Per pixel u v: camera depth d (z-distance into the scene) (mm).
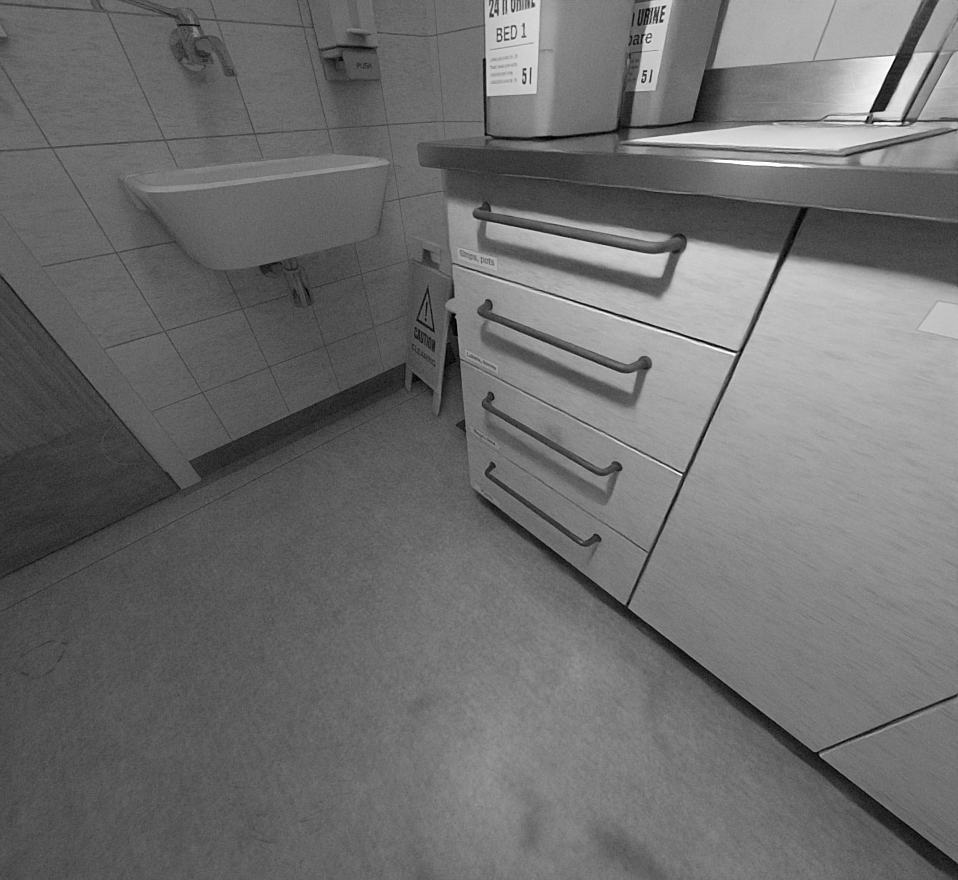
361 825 665
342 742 753
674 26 593
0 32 681
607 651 862
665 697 793
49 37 722
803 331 382
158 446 1149
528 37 486
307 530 1135
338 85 1061
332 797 693
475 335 761
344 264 1293
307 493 1244
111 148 833
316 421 1489
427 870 623
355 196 859
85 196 838
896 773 546
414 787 700
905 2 571
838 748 601
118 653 890
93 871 634
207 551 1091
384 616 936
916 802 545
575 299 555
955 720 454
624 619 914
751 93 719
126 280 942
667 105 663
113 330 967
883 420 370
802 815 658
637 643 873
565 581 990
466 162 528
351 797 692
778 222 356
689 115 739
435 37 1145
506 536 1098
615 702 789
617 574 800
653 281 463
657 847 635
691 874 612
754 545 536
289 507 1203
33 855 650
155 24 800
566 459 741
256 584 1010
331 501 1216
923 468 366
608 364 519
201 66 863
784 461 454
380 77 1020
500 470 943
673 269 441
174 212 688
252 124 974
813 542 475
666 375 509
